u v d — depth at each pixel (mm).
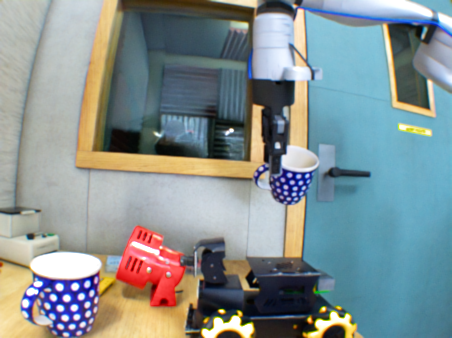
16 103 638
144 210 724
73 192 694
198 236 744
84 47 722
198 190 752
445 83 325
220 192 762
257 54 415
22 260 461
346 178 832
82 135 697
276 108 427
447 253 903
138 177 728
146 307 393
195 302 430
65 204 688
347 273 813
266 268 327
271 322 295
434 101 934
